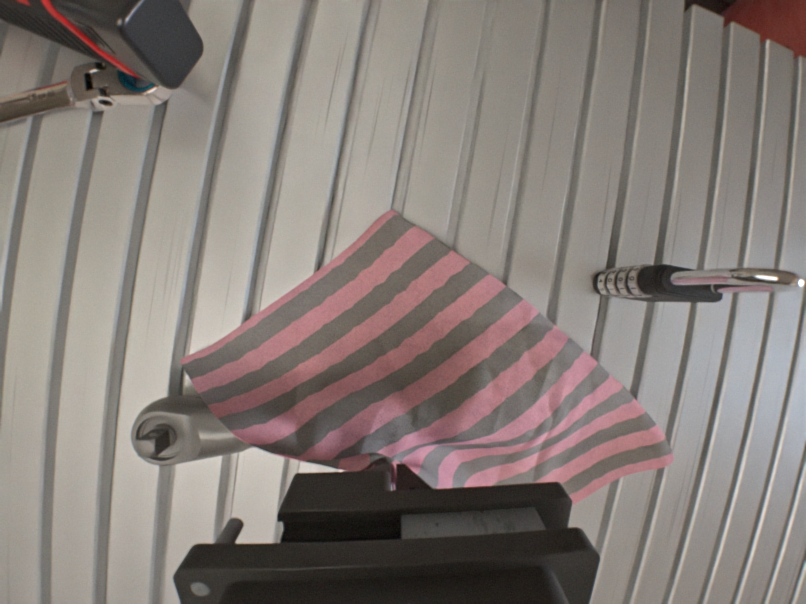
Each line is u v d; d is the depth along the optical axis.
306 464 0.211
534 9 0.214
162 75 0.152
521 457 0.217
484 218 0.217
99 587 0.204
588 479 0.233
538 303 0.224
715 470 0.248
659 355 0.237
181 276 0.197
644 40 0.227
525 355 0.197
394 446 0.180
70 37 0.141
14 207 0.184
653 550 0.245
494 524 0.085
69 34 0.140
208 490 0.205
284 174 0.201
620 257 0.229
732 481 0.257
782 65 0.240
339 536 0.090
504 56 0.213
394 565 0.071
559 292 0.227
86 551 0.197
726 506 0.257
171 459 0.168
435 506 0.089
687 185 0.233
